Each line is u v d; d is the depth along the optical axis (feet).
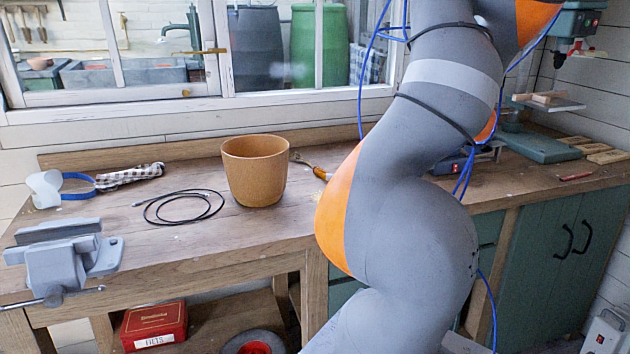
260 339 4.596
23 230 2.482
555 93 4.929
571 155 4.740
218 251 2.991
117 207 3.567
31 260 2.289
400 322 1.716
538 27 1.907
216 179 4.128
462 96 1.646
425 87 1.690
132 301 3.024
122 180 3.902
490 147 4.464
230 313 5.279
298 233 3.232
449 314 1.671
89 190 3.854
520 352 5.665
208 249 3.011
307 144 5.072
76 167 4.209
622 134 4.992
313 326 3.826
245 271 3.284
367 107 5.239
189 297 5.476
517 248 4.371
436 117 1.668
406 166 1.783
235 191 3.529
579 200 4.411
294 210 3.571
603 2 4.161
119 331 4.972
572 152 4.728
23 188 4.175
